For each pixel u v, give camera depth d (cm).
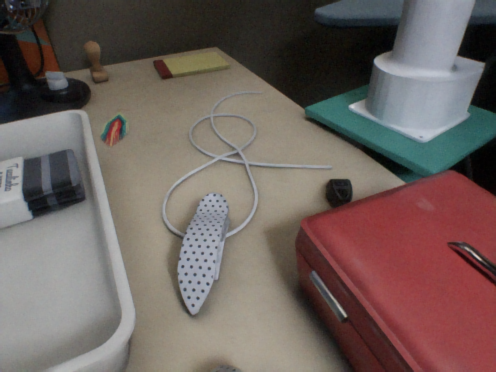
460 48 134.1
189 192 41.1
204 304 29.1
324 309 25.8
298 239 26.4
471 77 43.8
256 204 38.4
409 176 52.3
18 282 30.8
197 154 47.6
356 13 71.0
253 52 97.3
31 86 58.8
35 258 33.0
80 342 26.3
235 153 47.5
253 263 32.4
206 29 88.0
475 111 51.2
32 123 42.3
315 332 26.8
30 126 42.4
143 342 26.6
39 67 76.6
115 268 23.7
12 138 42.1
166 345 26.3
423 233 23.9
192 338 26.7
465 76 43.0
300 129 52.4
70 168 39.8
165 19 82.5
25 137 42.6
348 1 81.4
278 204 38.9
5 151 42.3
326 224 24.8
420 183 28.4
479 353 17.2
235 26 90.9
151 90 66.0
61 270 31.8
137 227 36.6
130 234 35.8
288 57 103.1
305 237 25.3
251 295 29.7
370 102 49.5
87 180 42.6
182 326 27.6
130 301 21.6
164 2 80.3
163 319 28.1
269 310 28.5
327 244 23.6
